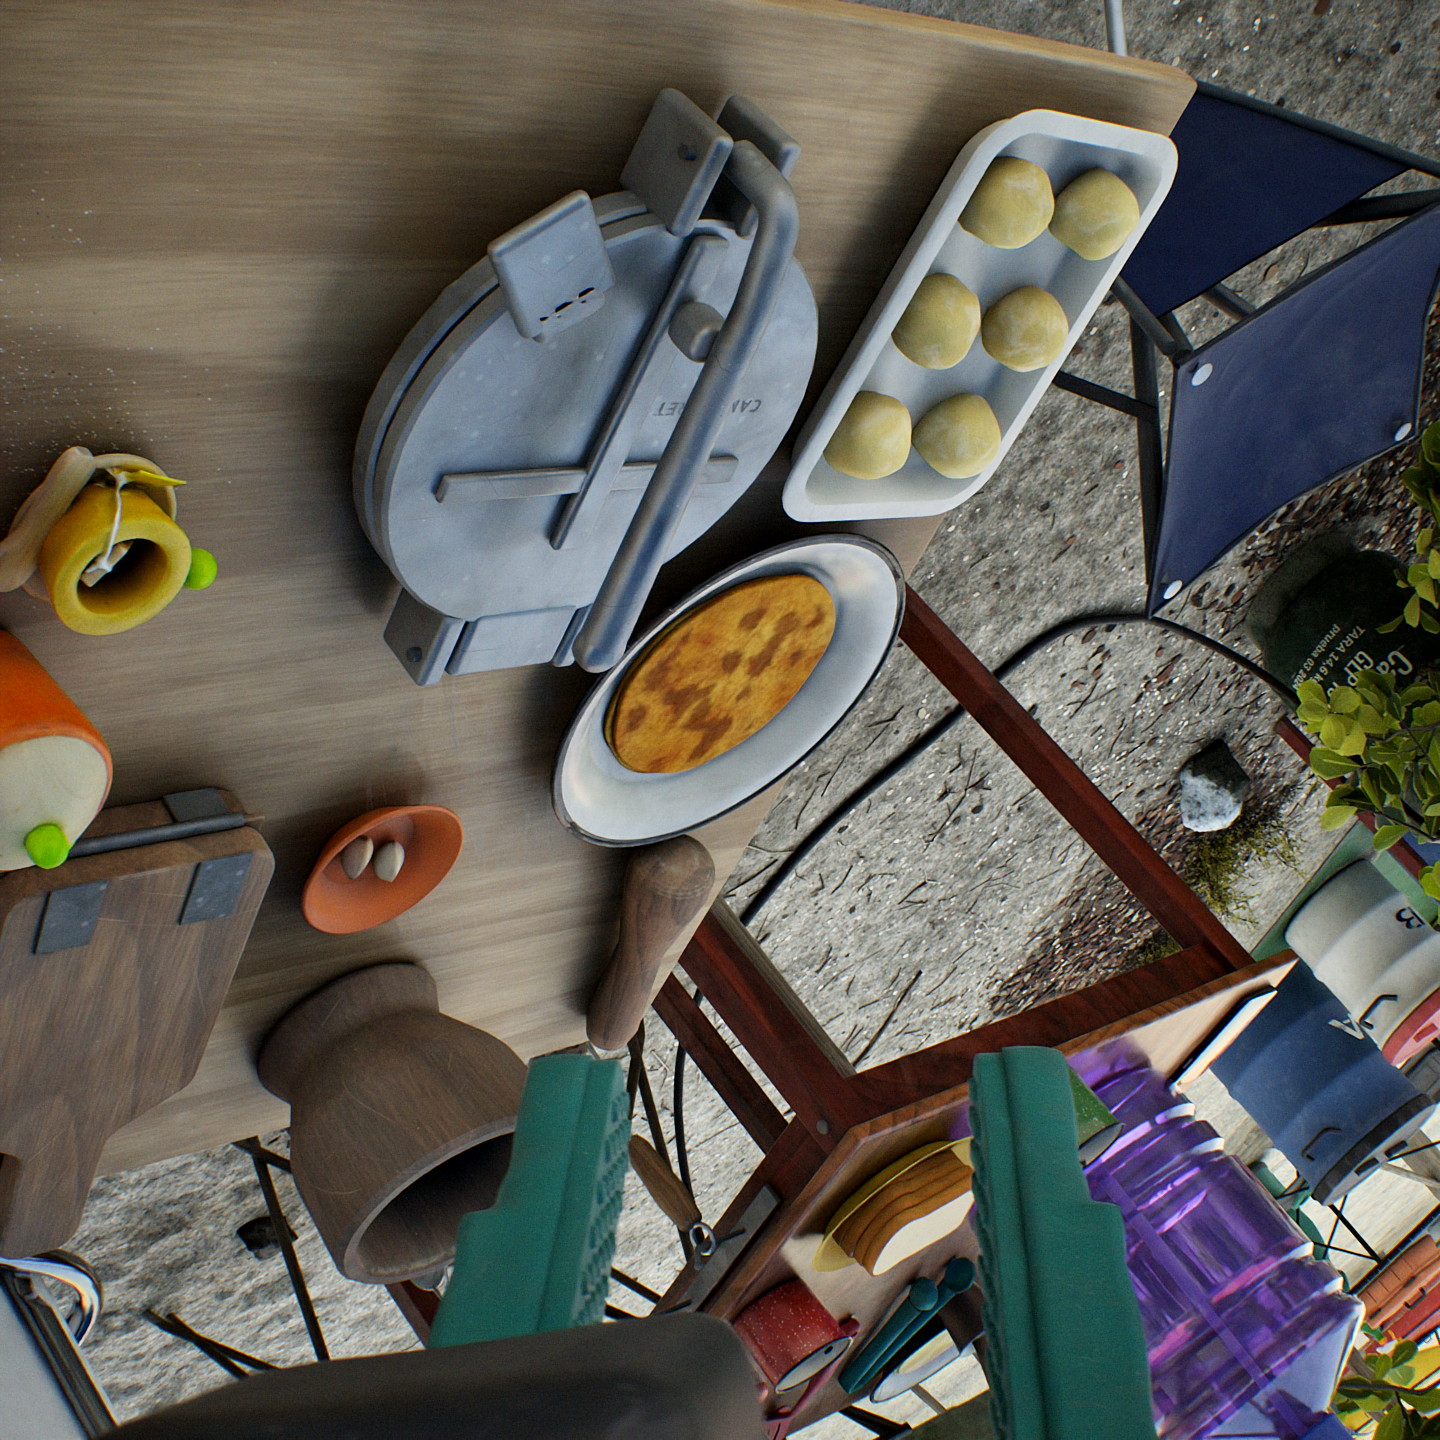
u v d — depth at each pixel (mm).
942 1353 2584
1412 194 1731
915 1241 1836
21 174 588
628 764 1044
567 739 969
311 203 669
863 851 3188
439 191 700
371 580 834
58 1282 2666
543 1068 247
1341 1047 5158
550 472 782
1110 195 898
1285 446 1950
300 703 864
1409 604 2801
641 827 1081
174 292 661
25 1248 972
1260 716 3857
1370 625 3244
